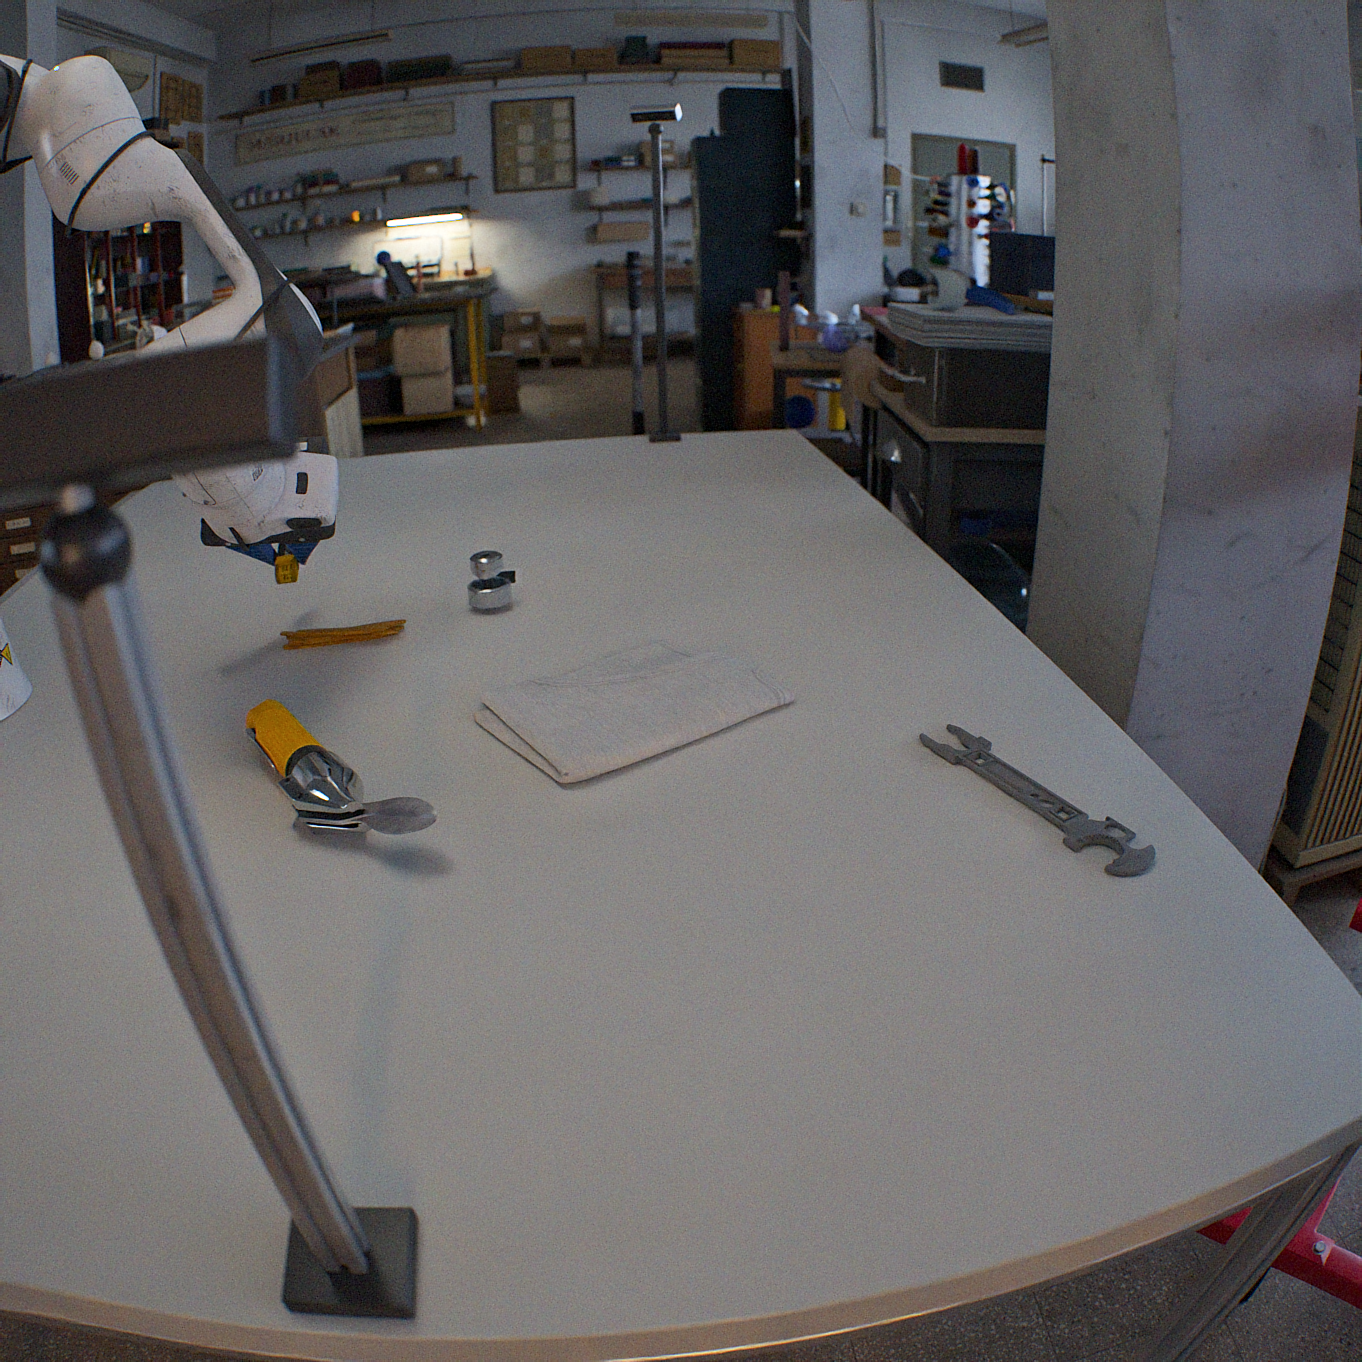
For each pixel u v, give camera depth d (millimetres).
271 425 209
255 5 6215
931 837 674
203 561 1278
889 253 8697
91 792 732
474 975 556
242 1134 434
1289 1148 388
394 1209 390
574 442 1843
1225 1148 401
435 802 727
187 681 926
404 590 1140
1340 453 1094
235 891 623
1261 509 1117
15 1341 838
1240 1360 825
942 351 1556
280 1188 323
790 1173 426
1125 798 705
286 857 660
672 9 7469
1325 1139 390
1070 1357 911
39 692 908
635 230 8256
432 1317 347
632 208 8288
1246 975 517
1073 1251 374
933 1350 964
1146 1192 387
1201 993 509
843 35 4259
